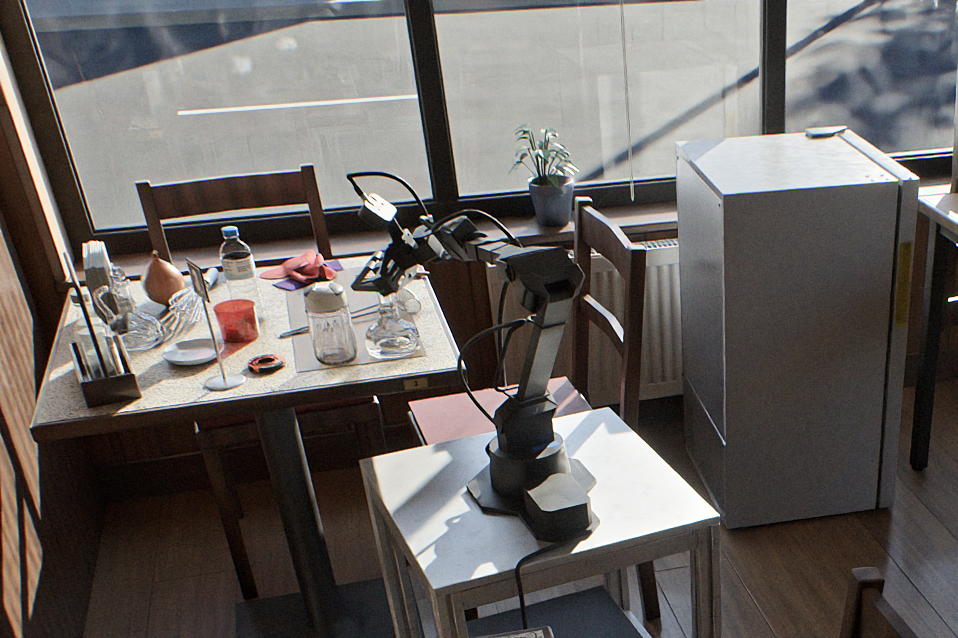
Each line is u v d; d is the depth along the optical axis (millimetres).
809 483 3082
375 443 2789
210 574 2963
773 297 2772
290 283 2487
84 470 3064
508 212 3332
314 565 2591
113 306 2250
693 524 1987
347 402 2716
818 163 2811
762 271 2729
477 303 3281
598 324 2611
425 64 3069
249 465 3318
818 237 2718
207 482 3308
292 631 2739
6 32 2763
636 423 2498
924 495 3270
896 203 2720
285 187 2813
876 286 2822
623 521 1988
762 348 2837
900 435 3567
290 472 2460
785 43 3315
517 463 1993
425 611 2827
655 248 3235
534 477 2008
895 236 2781
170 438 3226
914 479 3344
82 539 2911
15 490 2462
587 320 2709
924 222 3560
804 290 2781
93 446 3175
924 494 3275
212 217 3140
